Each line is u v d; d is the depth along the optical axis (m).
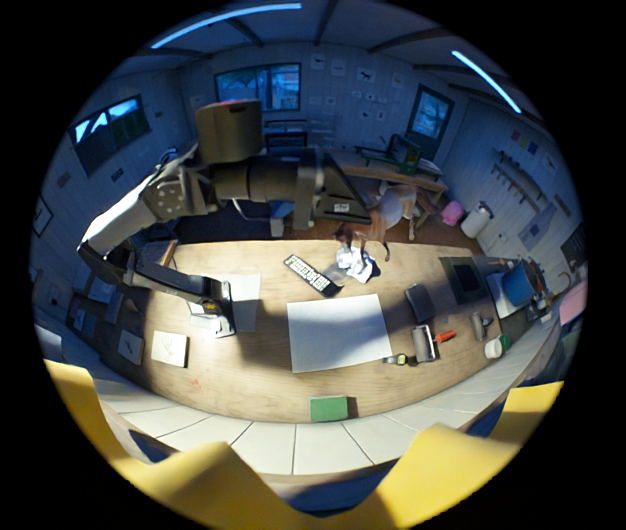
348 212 0.210
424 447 0.055
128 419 0.107
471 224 1.918
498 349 0.354
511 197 1.191
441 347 0.437
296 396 0.375
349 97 1.777
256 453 0.166
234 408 0.340
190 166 0.117
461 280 0.575
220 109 0.093
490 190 1.589
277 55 1.113
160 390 0.321
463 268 0.611
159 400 0.277
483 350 0.407
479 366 0.374
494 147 1.175
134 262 0.218
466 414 0.155
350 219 0.220
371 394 0.376
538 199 0.687
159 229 1.620
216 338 0.445
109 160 0.700
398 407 0.346
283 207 0.214
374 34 0.483
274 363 0.422
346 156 1.483
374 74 1.342
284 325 0.482
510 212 1.278
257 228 1.908
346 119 2.136
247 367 0.409
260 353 0.434
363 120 2.122
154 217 0.155
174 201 0.145
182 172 0.117
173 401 0.317
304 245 0.643
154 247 0.607
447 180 2.611
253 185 0.167
